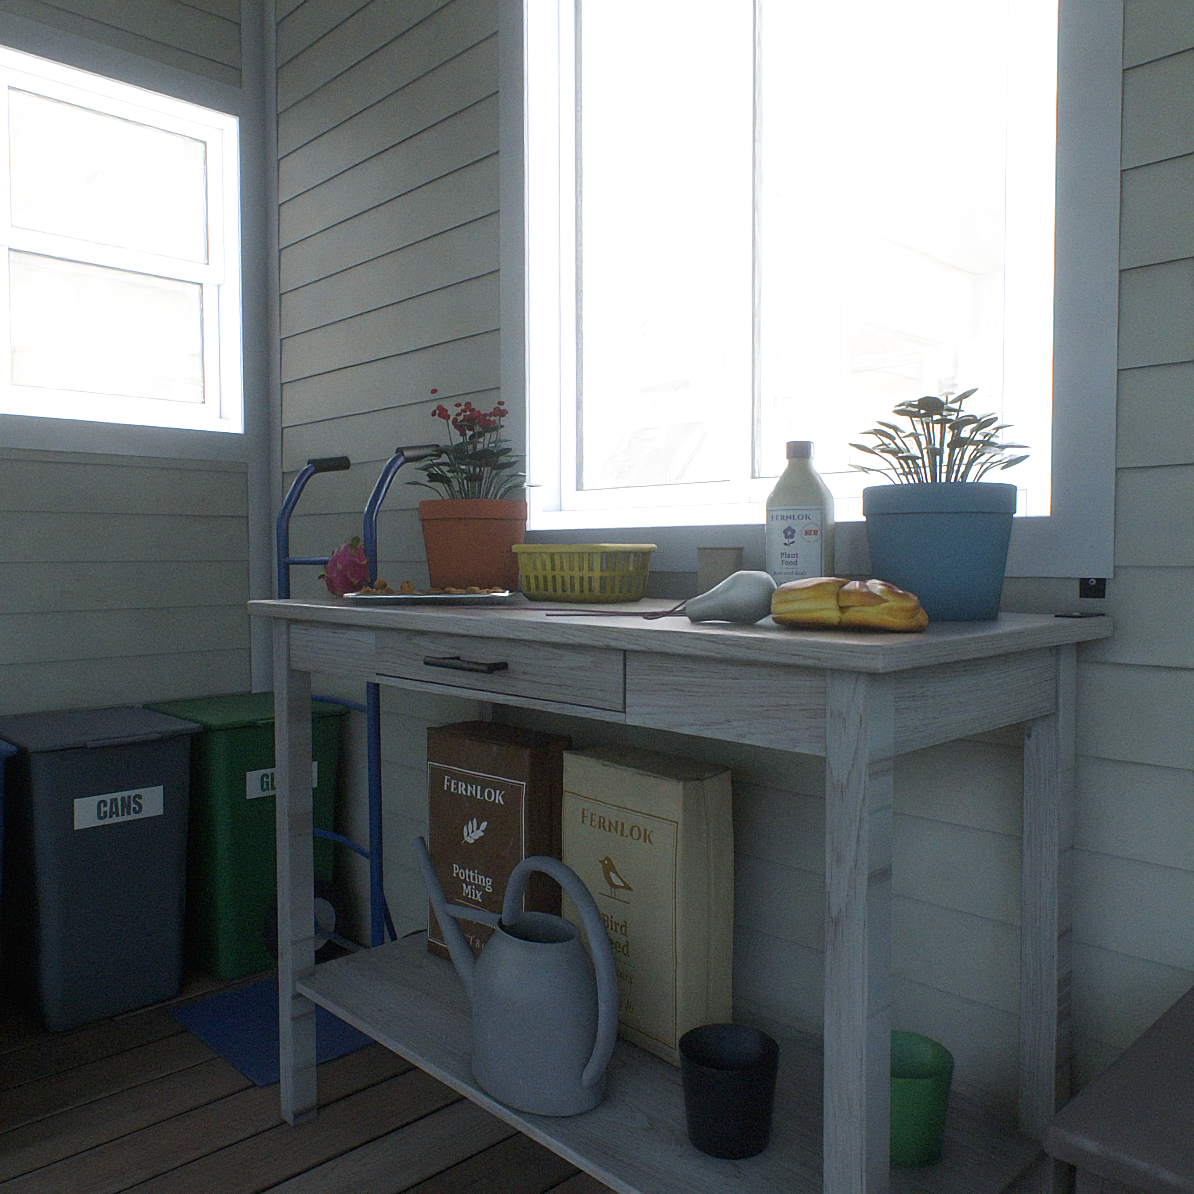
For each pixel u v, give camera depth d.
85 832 2.010
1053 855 1.189
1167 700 1.177
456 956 1.470
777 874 1.580
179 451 2.556
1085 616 1.181
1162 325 1.167
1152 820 1.191
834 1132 0.923
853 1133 0.909
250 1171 1.553
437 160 2.154
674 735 1.722
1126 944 1.213
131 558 2.484
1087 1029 1.248
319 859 2.375
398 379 2.284
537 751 1.617
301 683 1.664
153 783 2.096
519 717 2.013
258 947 2.283
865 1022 0.898
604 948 1.244
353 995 1.614
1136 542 1.193
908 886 1.416
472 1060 1.366
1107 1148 0.715
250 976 2.270
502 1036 1.289
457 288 2.122
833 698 0.911
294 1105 1.675
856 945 0.901
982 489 1.104
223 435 2.634
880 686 0.899
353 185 2.396
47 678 2.364
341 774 2.513
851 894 0.903
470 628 1.241
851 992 0.906
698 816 1.387
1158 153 1.164
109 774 2.035
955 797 1.364
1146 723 1.192
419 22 2.188
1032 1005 1.212
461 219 2.098
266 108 2.682
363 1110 1.722
